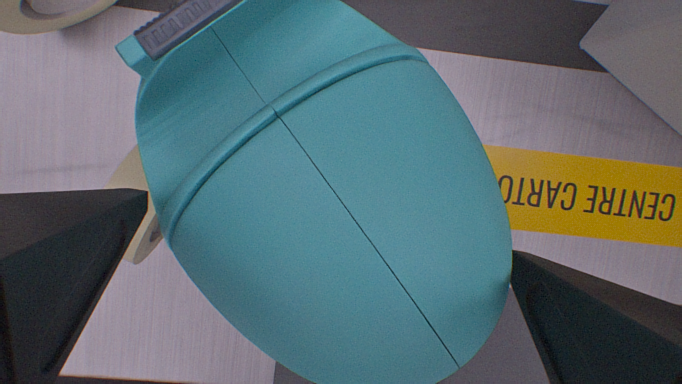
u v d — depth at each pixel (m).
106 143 0.208
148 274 0.218
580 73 0.217
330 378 0.084
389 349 0.077
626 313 0.073
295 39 0.106
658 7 0.172
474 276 0.079
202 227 0.078
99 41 0.201
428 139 0.078
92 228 0.071
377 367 0.079
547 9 0.211
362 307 0.073
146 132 0.102
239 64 0.103
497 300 0.086
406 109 0.078
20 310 0.054
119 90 0.205
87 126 0.206
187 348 0.224
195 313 0.222
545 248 0.229
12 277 0.051
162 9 0.200
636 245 0.231
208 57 0.096
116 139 0.208
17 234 0.057
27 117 0.204
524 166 0.221
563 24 0.212
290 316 0.077
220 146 0.074
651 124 0.223
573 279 0.089
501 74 0.214
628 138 0.223
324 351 0.078
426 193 0.075
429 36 0.209
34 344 0.059
